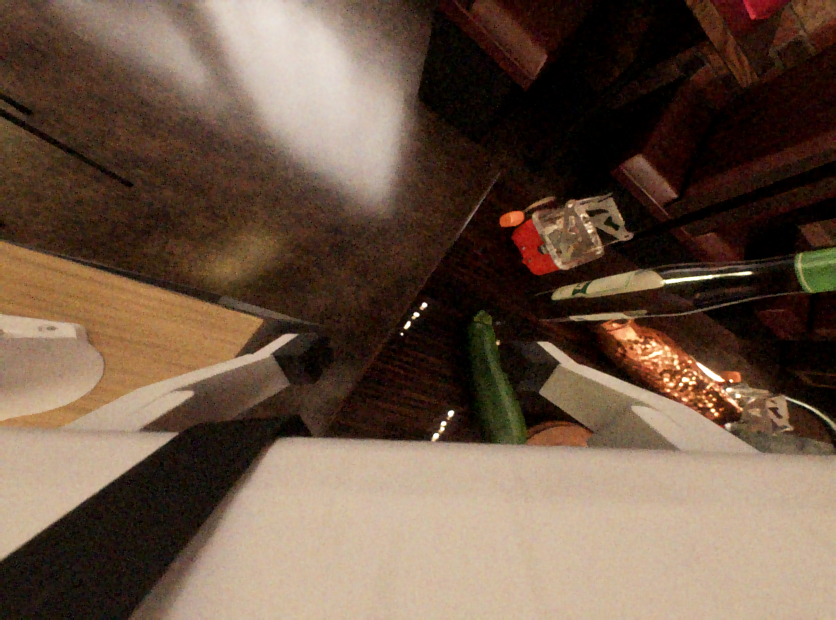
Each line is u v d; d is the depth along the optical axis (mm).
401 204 1038
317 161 927
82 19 718
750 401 316
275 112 890
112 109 721
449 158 1158
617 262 334
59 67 689
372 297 948
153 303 286
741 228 1251
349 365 889
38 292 253
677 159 1073
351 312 912
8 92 646
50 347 231
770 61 1074
